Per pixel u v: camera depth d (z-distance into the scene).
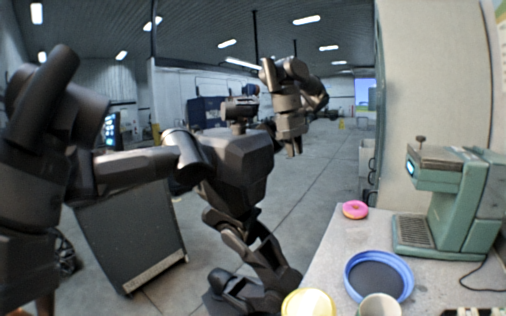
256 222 0.785
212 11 6.063
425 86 0.489
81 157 0.284
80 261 1.263
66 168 0.124
